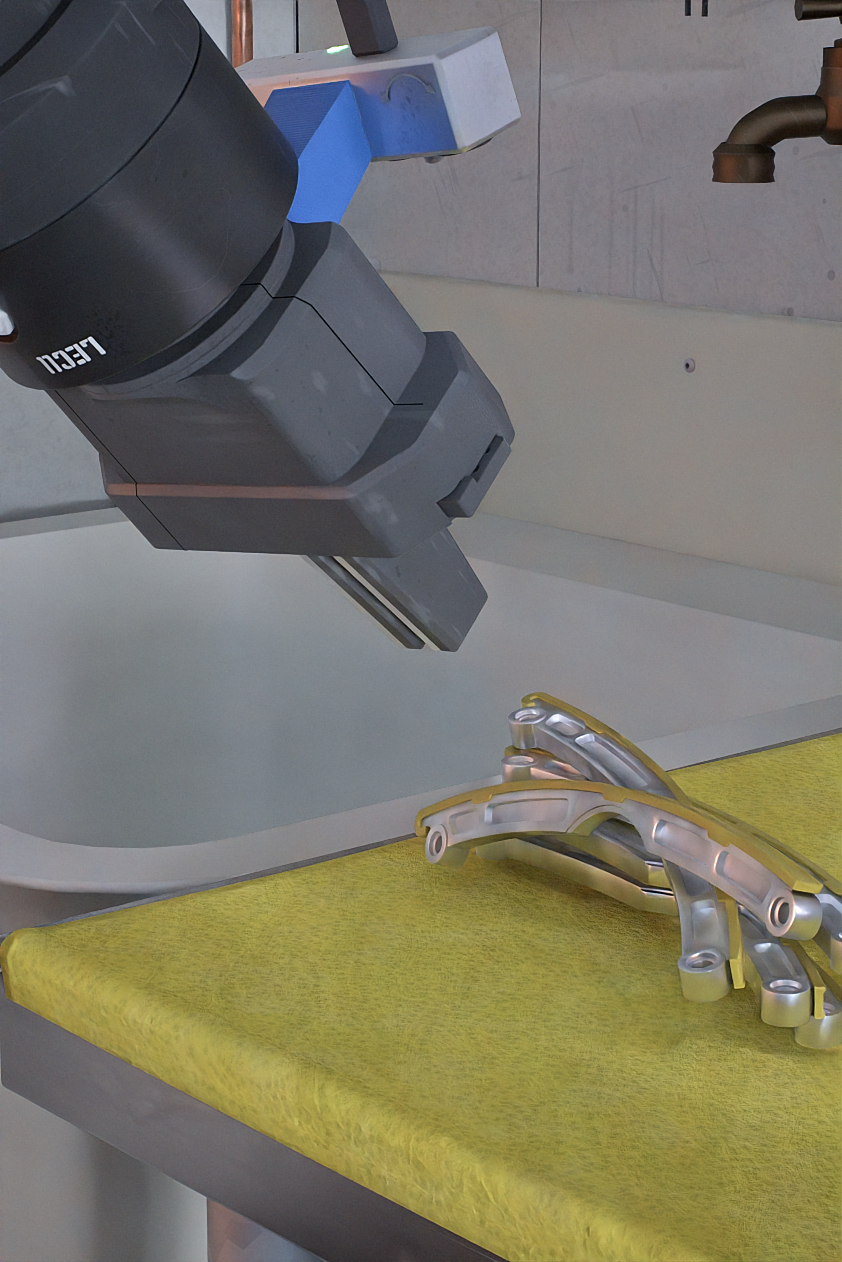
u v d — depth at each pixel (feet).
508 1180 2.188
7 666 5.024
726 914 2.472
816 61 4.560
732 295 4.779
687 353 4.809
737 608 4.416
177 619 5.254
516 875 2.934
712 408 4.782
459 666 4.874
